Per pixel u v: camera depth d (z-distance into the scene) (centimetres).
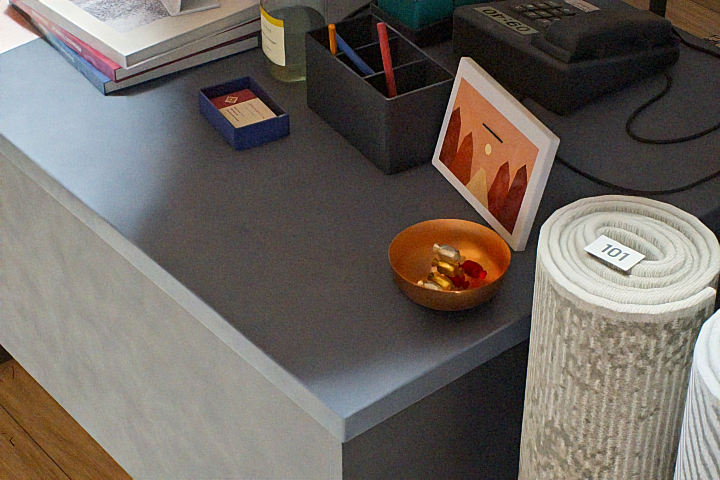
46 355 197.1
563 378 125.2
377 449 138.8
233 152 166.7
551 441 129.9
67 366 192.4
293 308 144.6
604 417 124.7
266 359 139.6
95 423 192.5
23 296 195.3
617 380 122.1
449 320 143.0
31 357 202.2
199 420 165.8
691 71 180.5
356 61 165.7
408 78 164.8
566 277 121.2
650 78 179.2
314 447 146.2
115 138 169.1
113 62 175.0
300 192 160.4
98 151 167.0
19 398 246.3
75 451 236.4
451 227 148.8
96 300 175.9
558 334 123.3
